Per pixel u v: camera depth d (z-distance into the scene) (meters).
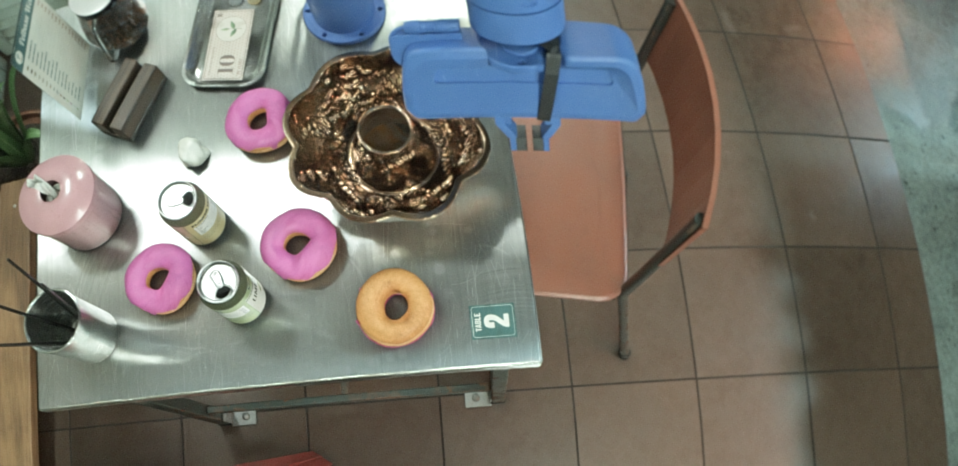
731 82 1.529
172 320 1.139
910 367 1.377
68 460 2.026
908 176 1.360
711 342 1.561
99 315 1.109
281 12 1.105
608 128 1.229
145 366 1.149
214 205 1.063
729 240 1.545
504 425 1.708
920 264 1.359
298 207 1.088
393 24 1.052
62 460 2.031
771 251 1.509
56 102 1.219
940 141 1.310
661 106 1.593
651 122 1.602
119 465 1.982
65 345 1.049
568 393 1.665
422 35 0.544
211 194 1.128
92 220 1.102
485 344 1.007
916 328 1.369
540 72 0.534
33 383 1.564
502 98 0.566
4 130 1.672
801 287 1.484
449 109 0.592
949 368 1.332
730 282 1.545
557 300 1.676
